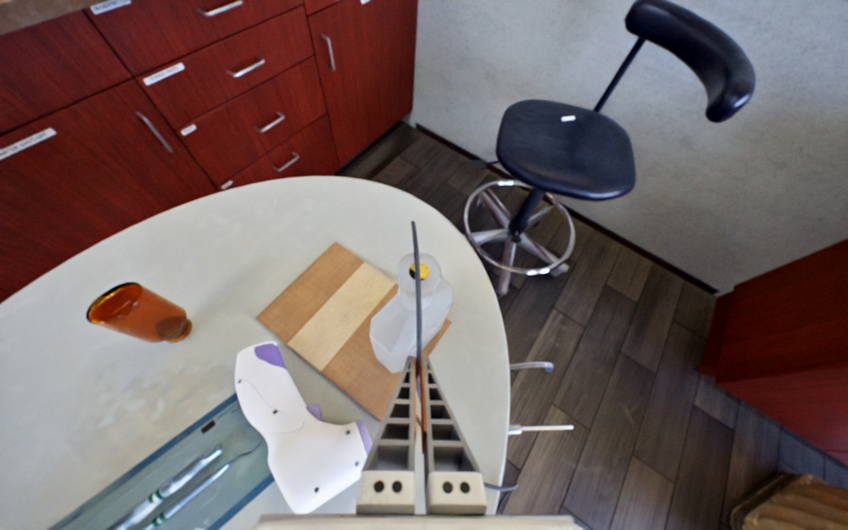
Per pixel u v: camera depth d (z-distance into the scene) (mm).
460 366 328
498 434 300
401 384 173
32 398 282
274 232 387
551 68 1134
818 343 864
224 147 918
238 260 365
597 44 1005
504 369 329
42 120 590
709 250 1262
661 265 1436
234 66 816
